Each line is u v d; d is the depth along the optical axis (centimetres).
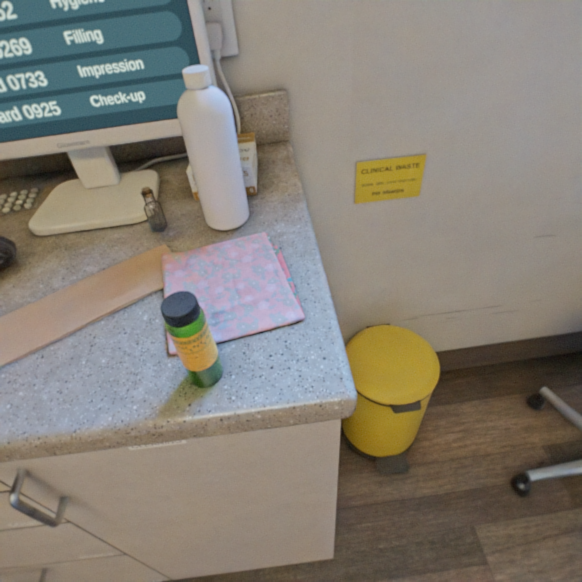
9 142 53.9
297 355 38.0
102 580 85.1
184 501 53.7
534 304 119.0
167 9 45.1
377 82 68.9
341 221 89.7
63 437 34.2
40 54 46.9
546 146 81.0
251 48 63.2
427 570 97.2
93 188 63.3
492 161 82.4
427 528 103.9
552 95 73.4
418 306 113.9
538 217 94.6
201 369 34.0
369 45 64.5
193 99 42.0
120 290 46.3
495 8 62.3
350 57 65.6
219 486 50.9
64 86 49.7
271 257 48.2
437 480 112.3
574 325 129.5
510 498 107.1
